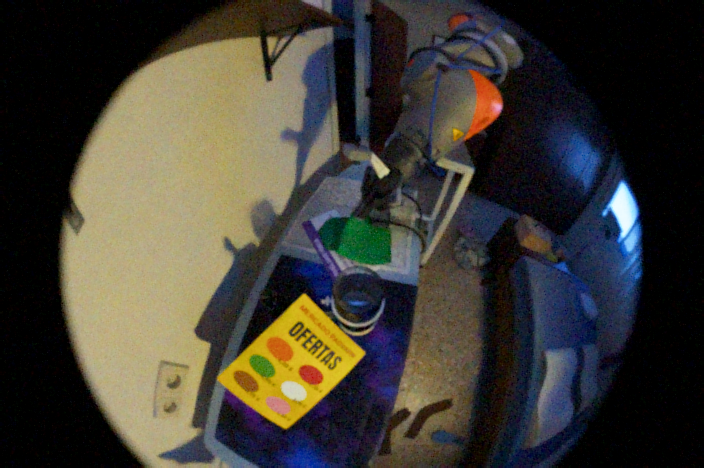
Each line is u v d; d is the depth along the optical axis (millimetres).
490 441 408
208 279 289
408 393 902
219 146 224
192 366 238
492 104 134
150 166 111
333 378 260
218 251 305
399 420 800
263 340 232
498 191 1647
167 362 172
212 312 307
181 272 220
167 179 151
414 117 195
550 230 1637
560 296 626
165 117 92
